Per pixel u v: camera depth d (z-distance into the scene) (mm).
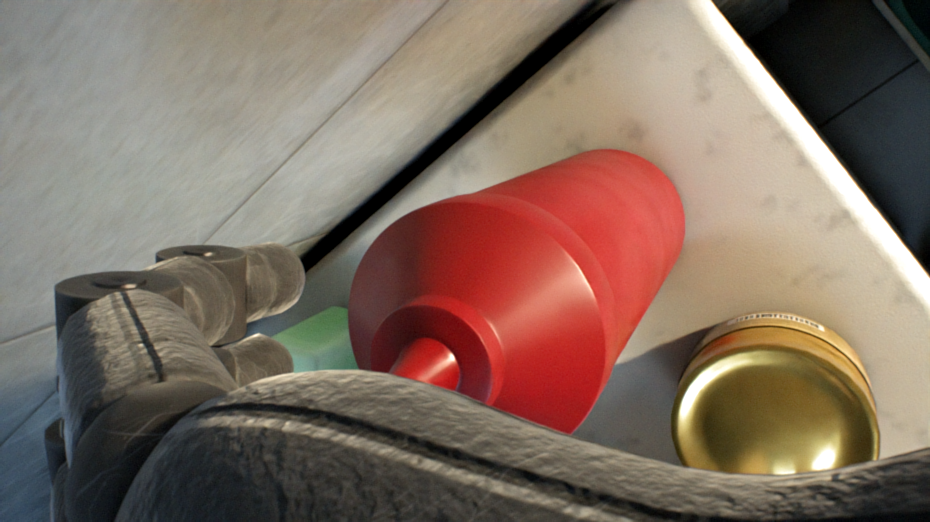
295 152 289
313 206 380
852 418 309
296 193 339
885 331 341
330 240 486
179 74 183
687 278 371
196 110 205
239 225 327
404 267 204
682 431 338
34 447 466
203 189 261
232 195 286
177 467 56
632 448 403
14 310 249
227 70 197
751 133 344
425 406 54
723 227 358
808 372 311
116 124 185
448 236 202
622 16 355
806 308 352
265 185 301
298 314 469
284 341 394
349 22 218
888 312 339
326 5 200
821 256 345
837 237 340
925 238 1266
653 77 355
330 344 397
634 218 271
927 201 1252
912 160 1247
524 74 421
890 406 348
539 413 201
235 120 227
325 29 212
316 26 207
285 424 54
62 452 108
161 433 63
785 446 322
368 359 217
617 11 356
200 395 69
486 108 435
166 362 75
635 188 301
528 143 386
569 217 223
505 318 191
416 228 208
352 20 218
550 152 383
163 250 133
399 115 335
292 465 51
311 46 216
